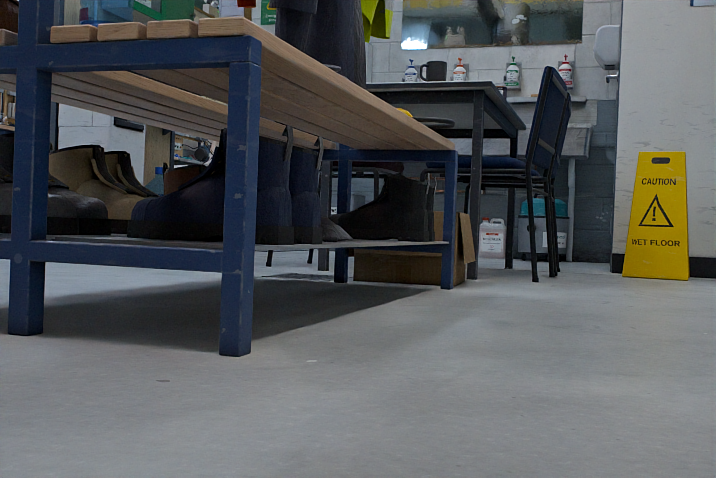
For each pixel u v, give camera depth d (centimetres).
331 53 183.2
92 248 109.8
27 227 113.3
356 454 60.9
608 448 65.5
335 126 192.2
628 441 68.0
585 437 68.8
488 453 62.6
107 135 390.3
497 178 336.5
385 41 585.2
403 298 200.5
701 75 379.5
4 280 207.3
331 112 169.0
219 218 122.1
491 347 120.7
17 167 113.8
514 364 105.8
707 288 294.8
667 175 356.8
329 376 92.2
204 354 104.0
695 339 140.4
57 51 111.7
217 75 131.6
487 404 80.5
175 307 158.9
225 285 103.3
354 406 77.2
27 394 76.8
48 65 112.1
